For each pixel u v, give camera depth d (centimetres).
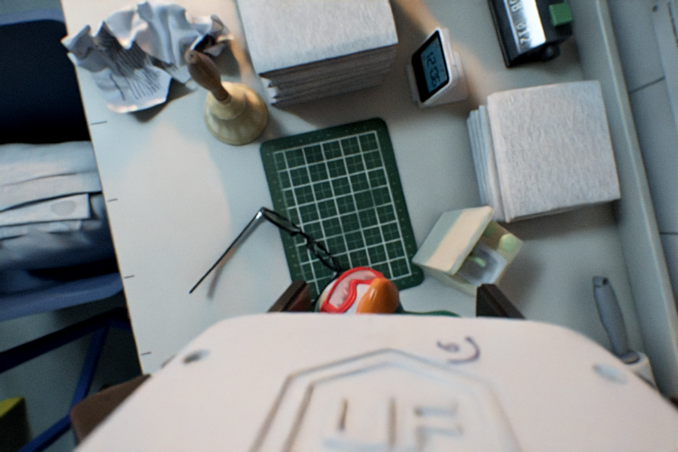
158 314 44.6
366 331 8.2
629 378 6.5
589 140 42.8
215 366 7.0
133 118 45.0
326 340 7.8
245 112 42.4
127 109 43.1
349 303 15.3
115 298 127.8
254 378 6.5
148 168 45.0
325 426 5.1
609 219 51.9
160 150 45.2
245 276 45.9
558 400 5.8
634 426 5.3
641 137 48.1
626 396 6.0
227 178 46.0
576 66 52.0
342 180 47.4
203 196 45.6
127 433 5.3
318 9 36.2
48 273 111.0
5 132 94.8
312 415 5.5
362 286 16.0
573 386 6.2
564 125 42.5
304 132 47.3
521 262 50.2
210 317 45.3
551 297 50.5
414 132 49.0
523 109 42.0
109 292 60.8
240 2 35.8
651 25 43.8
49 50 68.7
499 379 6.3
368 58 40.1
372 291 14.5
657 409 5.7
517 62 50.4
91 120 44.4
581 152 42.6
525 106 42.0
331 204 47.2
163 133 45.3
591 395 5.9
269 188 46.3
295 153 46.9
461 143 49.7
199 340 8.2
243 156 46.4
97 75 44.2
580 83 43.1
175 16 41.0
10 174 79.8
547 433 5.0
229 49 46.6
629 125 47.2
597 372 6.9
